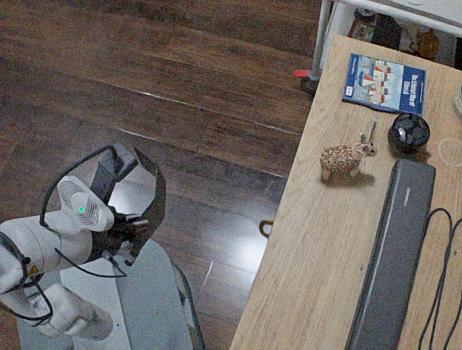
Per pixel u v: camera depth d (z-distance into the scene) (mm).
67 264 584
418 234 915
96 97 1906
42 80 1962
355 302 938
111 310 1274
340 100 1113
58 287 980
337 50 1168
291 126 1793
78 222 590
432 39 1467
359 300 908
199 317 1554
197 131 1813
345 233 993
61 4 2125
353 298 941
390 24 1674
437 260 955
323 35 1484
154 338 1248
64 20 2083
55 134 1856
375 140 1068
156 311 1276
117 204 1725
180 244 1653
